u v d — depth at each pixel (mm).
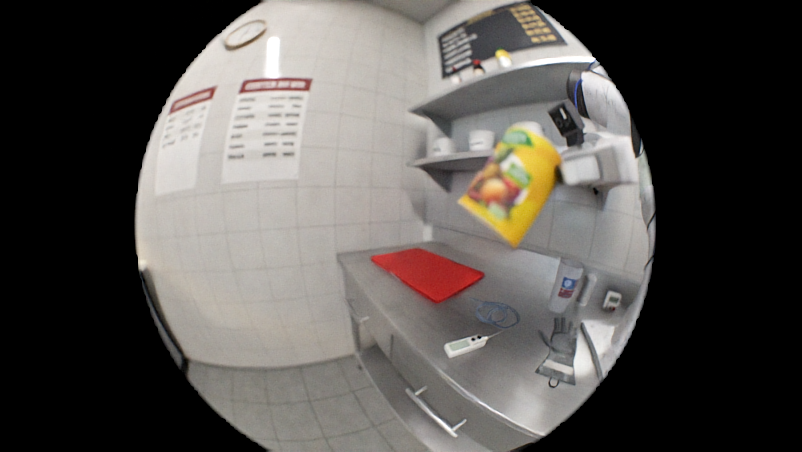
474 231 847
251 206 628
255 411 290
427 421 418
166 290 266
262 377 596
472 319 361
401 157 1008
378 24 676
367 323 538
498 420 98
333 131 774
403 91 924
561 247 458
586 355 113
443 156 661
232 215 576
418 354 278
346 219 902
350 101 777
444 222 1029
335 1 414
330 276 901
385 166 965
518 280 532
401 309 416
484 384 174
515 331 287
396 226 1073
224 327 545
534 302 380
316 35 522
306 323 852
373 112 860
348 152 840
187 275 409
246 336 633
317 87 663
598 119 90
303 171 740
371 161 916
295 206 750
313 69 614
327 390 689
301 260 804
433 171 885
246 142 549
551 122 415
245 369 581
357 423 476
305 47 529
